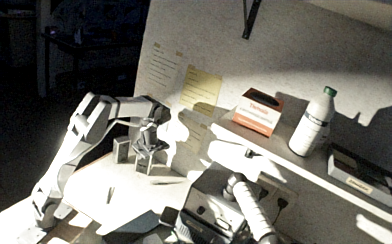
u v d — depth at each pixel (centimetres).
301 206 79.6
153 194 90.1
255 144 55.8
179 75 88.3
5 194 143.0
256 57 71.2
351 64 57.0
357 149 63.2
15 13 278.0
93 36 229.1
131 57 374.6
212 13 73.3
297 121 71.1
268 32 66.5
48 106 258.3
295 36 62.8
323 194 73.6
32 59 325.2
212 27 75.1
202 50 80.0
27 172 166.9
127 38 260.0
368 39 52.5
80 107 59.9
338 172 49.7
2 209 132.8
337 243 76.0
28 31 297.5
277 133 64.6
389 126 56.2
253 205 51.4
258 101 59.7
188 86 87.7
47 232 60.3
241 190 57.0
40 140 204.2
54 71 258.7
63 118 246.2
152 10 84.4
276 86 71.1
